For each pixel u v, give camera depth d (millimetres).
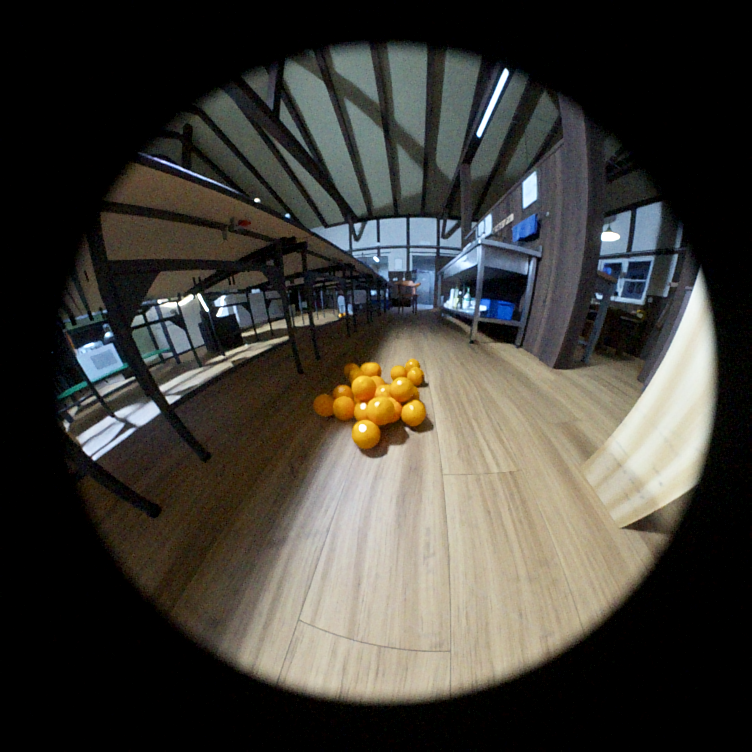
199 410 473
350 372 693
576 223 395
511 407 508
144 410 388
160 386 638
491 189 2510
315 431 446
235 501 217
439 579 133
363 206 3846
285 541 177
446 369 822
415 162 2214
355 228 4623
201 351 1550
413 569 152
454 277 1814
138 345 875
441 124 1186
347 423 483
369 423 381
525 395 567
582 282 506
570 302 606
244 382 718
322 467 338
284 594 99
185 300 1485
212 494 211
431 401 578
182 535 109
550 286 777
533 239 817
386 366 867
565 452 288
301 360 984
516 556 133
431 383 696
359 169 2466
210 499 199
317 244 677
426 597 111
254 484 266
